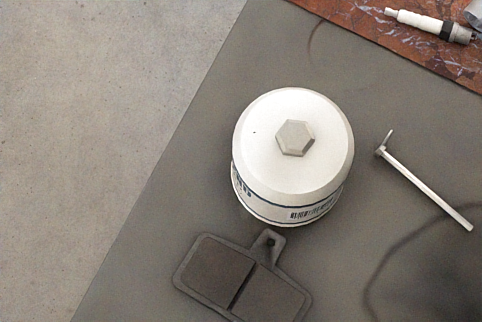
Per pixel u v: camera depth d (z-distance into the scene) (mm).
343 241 897
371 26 939
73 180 1811
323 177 806
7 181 1811
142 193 906
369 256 894
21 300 1764
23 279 1772
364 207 904
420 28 931
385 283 889
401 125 920
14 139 1828
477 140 917
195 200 905
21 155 1821
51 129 1832
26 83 1851
